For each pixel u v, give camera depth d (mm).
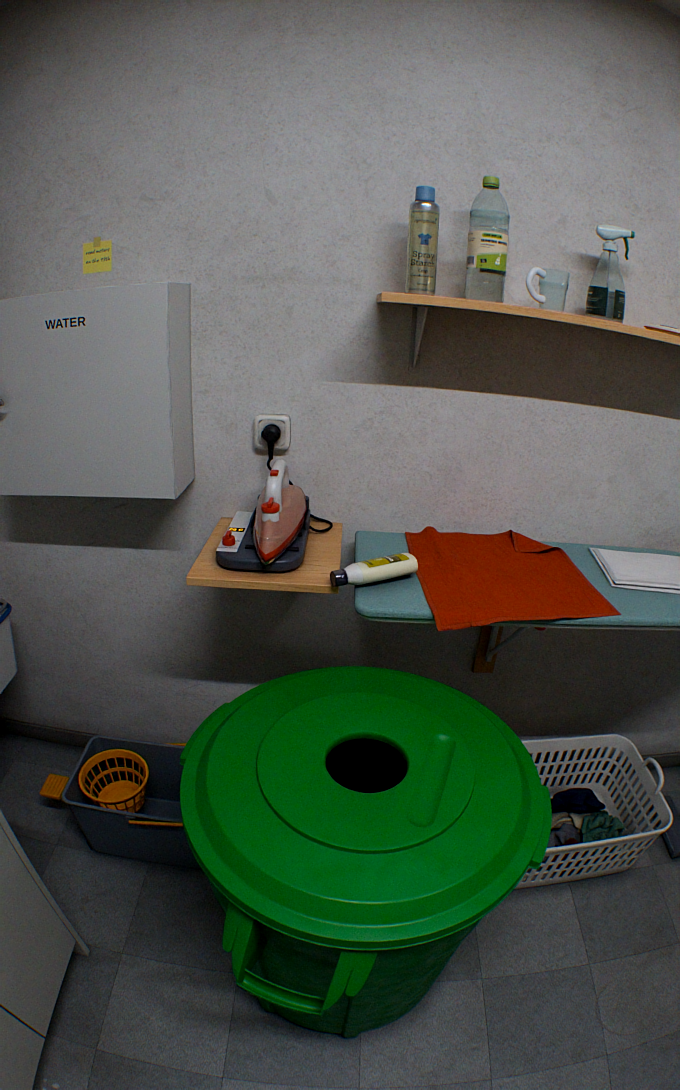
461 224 1020
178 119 923
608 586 1088
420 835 690
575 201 970
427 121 916
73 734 1704
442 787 773
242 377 1193
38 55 795
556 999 976
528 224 1007
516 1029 915
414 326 1122
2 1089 487
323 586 1053
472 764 813
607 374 1142
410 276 966
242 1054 870
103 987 978
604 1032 853
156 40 814
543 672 1517
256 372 1187
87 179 982
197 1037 898
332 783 775
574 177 944
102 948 1082
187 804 761
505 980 1050
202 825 726
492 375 1165
